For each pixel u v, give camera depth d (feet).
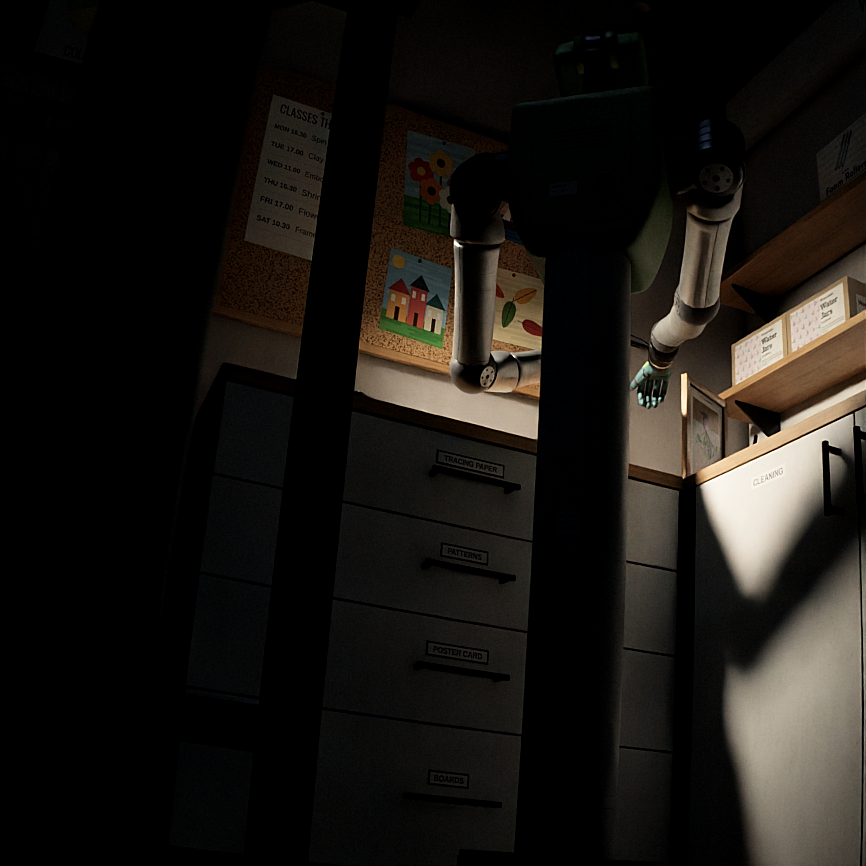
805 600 6.023
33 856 0.318
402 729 6.205
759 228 10.533
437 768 6.228
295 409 2.684
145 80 0.367
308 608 2.478
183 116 0.370
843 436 5.958
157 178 0.363
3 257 7.679
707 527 7.124
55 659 0.329
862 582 5.592
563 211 5.722
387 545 6.462
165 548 0.364
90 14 8.400
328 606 2.499
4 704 0.326
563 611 5.011
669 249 10.330
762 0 11.071
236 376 6.342
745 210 10.827
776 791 5.920
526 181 5.876
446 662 6.423
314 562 2.513
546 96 10.205
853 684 5.502
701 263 6.398
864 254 8.909
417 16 9.829
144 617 0.354
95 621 0.337
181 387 0.369
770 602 6.331
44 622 0.330
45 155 7.569
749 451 6.817
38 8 8.286
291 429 2.686
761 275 9.640
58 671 0.329
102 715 0.335
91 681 0.335
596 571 5.058
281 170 8.736
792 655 6.039
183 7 0.374
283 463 6.327
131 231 0.357
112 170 0.360
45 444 0.342
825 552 5.933
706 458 7.953
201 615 5.904
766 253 9.275
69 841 0.324
